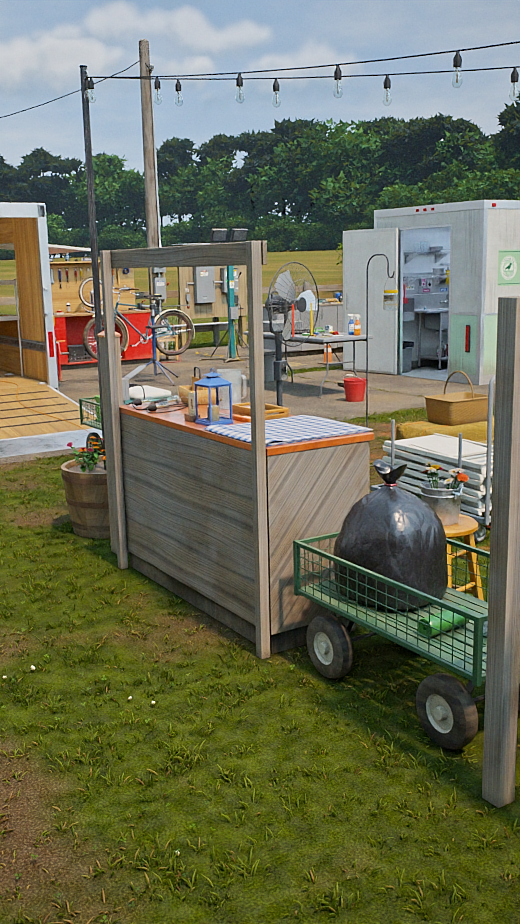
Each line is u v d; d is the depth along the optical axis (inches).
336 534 149.37
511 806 109.50
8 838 105.73
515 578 103.73
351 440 153.69
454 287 479.56
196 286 696.97
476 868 98.51
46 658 154.41
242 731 128.65
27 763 121.70
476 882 96.30
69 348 596.65
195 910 93.16
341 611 137.26
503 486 101.55
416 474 228.38
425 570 135.21
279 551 149.81
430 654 121.47
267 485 146.56
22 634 164.83
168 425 173.86
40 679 146.55
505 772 108.64
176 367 592.97
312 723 130.40
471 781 114.94
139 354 618.05
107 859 101.07
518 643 105.93
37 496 264.92
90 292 609.41
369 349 535.35
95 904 94.40
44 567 201.28
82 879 98.31
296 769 118.65
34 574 197.14
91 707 136.78
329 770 116.24
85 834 106.12
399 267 513.23
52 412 380.36
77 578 193.92
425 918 91.22
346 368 551.22
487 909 92.27
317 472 151.22
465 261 470.52
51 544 218.35
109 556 208.18
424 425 283.60
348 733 127.39
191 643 159.08
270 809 110.09
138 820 108.55
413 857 100.59
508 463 100.48
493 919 90.85
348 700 136.98
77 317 613.74
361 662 149.86
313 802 111.30
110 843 104.34
